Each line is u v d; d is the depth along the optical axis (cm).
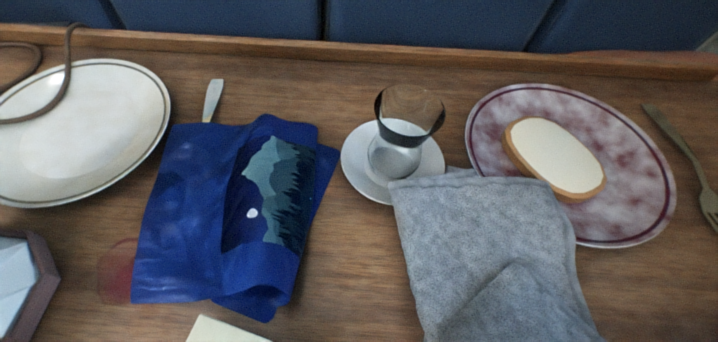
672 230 32.7
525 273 28.0
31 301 26.6
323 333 27.4
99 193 34.0
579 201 33.1
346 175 33.5
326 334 27.4
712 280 30.2
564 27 80.1
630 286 29.8
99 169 34.8
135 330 27.4
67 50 40.9
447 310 27.3
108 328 27.4
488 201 31.6
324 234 32.0
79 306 28.3
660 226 30.8
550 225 29.9
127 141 37.0
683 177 36.0
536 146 35.6
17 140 36.7
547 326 25.7
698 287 29.8
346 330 27.6
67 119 38.6
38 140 36.9
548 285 28.0
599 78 44.1
